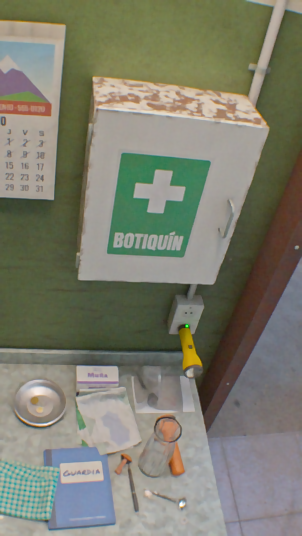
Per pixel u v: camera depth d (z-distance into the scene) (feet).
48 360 4.416
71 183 3.146
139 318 4.227
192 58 2.621
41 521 3.368
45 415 4.056
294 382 8.014
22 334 4.199
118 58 2.574
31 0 2.272
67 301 3.960
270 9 2.440
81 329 4.242
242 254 3.812
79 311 4.066
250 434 7.117
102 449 3.850
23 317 4.038
